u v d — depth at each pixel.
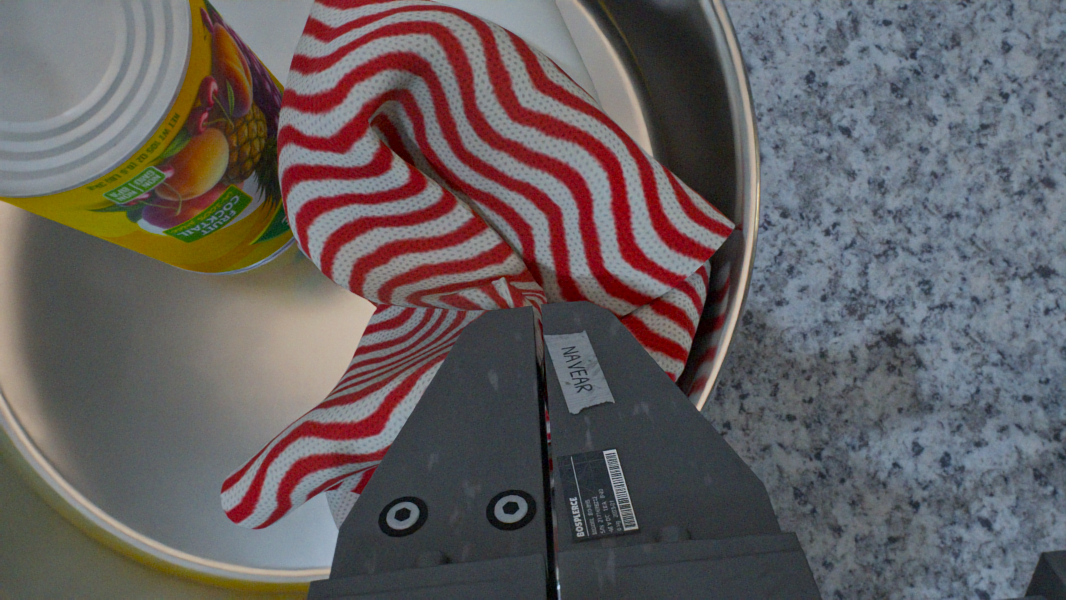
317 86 0.194
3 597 0.228
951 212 0.282
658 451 0.136
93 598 0.242
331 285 0.280
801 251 0.282
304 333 0.278
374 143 0.194
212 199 0.223
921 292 0.278
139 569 0.262
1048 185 0.282
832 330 0.277
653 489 0.129
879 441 0.271
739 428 0.274
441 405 0.152
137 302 0.282
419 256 0.215
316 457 0.206
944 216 0.281
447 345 0.210
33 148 0.184
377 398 0.200
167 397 0.277
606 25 0.288
